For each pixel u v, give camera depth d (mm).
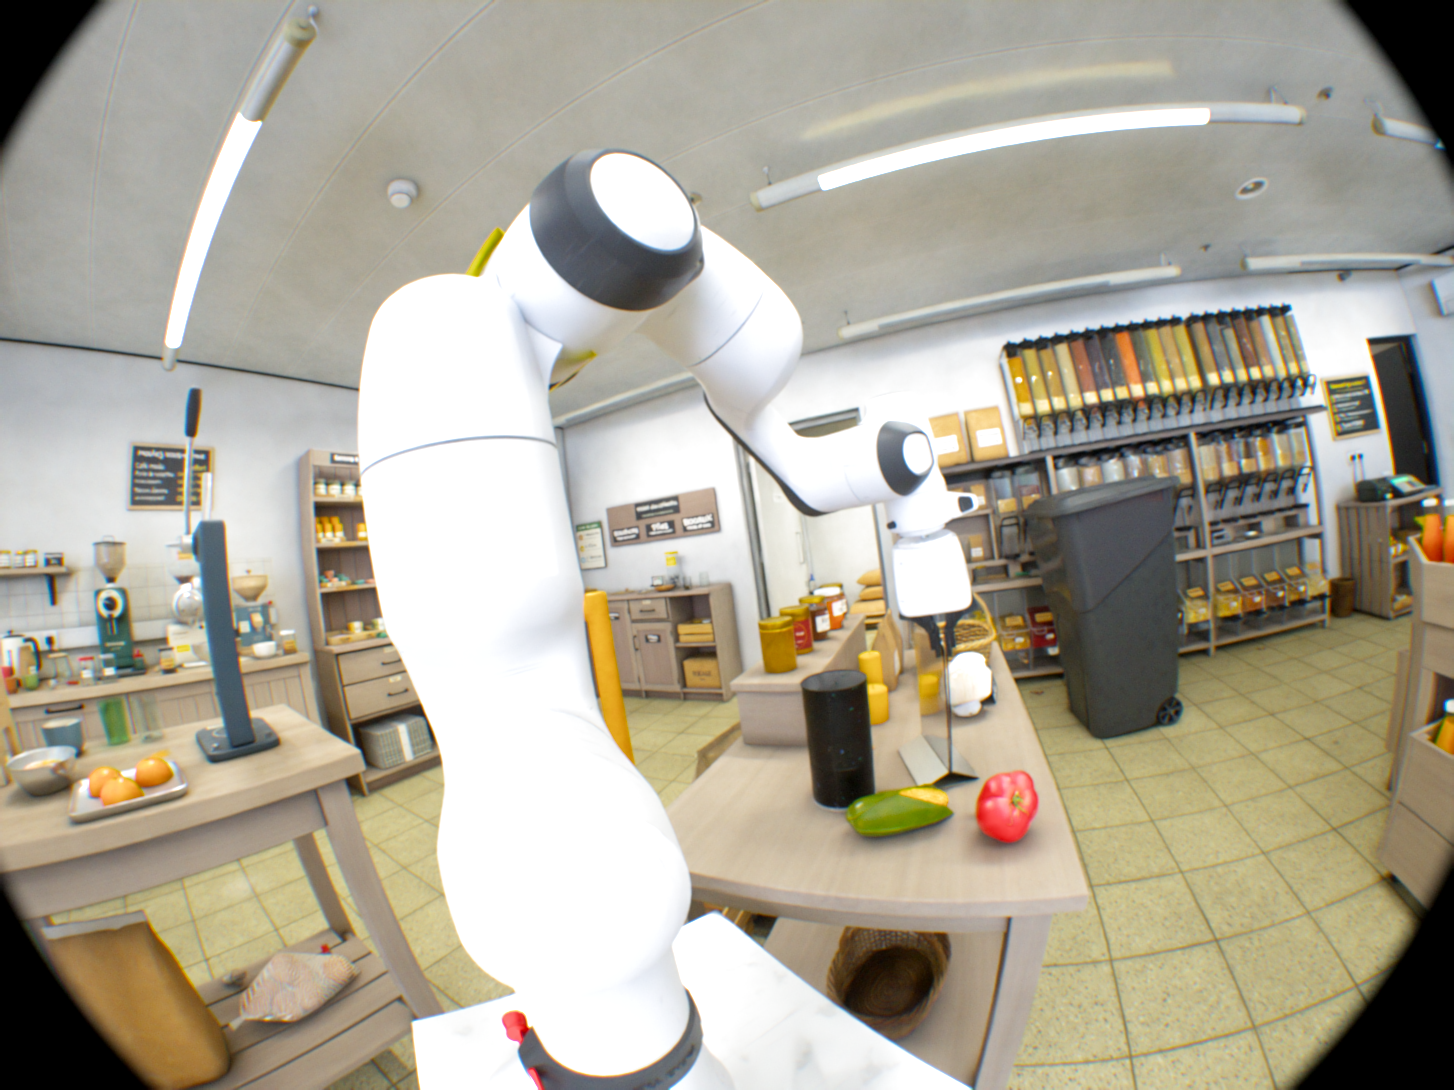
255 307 1471
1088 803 1280
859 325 2740
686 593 3480
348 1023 460
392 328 189
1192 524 2273
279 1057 302
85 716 729
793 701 883
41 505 831
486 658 212
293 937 836
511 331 221
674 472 4008
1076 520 1690
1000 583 2638
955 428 2830
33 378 748
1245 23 419
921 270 2325
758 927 1115
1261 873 584
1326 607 1560
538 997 165
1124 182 1395
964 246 2070
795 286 2445
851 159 1327
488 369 202
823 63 1015
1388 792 434
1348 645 1257
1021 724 744
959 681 836
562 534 229
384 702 2209
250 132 619
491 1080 184
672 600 3645
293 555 2161
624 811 155
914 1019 501
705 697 3502
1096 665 1683
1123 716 1623
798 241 2009
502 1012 302
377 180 1127
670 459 4025
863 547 5748
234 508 1852
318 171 979
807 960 757
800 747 867
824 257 2165
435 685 222
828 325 3007
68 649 890
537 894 120
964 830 496
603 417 4348
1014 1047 335
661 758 2504
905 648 2895
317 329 1838
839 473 528
